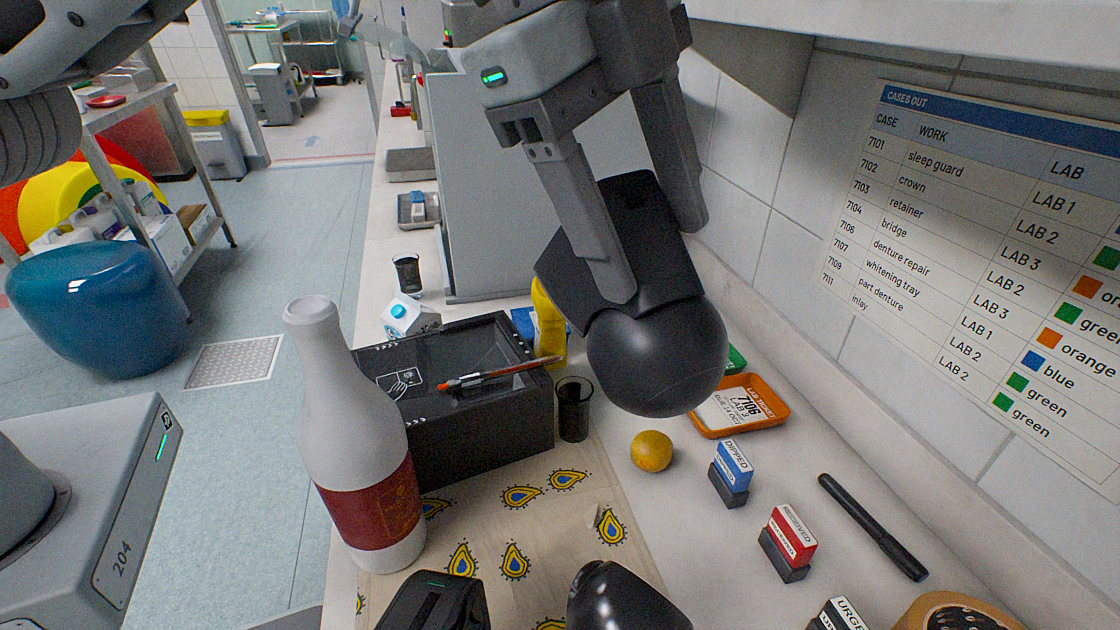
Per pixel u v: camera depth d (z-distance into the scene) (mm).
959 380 483
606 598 327
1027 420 431
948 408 504
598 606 326
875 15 257
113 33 299
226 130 3939
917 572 475
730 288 833
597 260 291
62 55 258
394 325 684
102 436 605
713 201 871
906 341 533
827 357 645
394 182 1402
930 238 489
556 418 659
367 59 4139
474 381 544
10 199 2914
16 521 485
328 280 2785
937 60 464
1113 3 174
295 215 3532
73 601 464
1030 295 414
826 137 604
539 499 557
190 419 1911
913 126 489
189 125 3842
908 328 528
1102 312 372
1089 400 388
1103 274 368
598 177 819
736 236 821
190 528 1536
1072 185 378
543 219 836
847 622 392
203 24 3763
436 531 523
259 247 3116
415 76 1362
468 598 339
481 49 221
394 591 472
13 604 447
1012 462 453
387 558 466
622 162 815
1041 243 401
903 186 509
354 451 381
